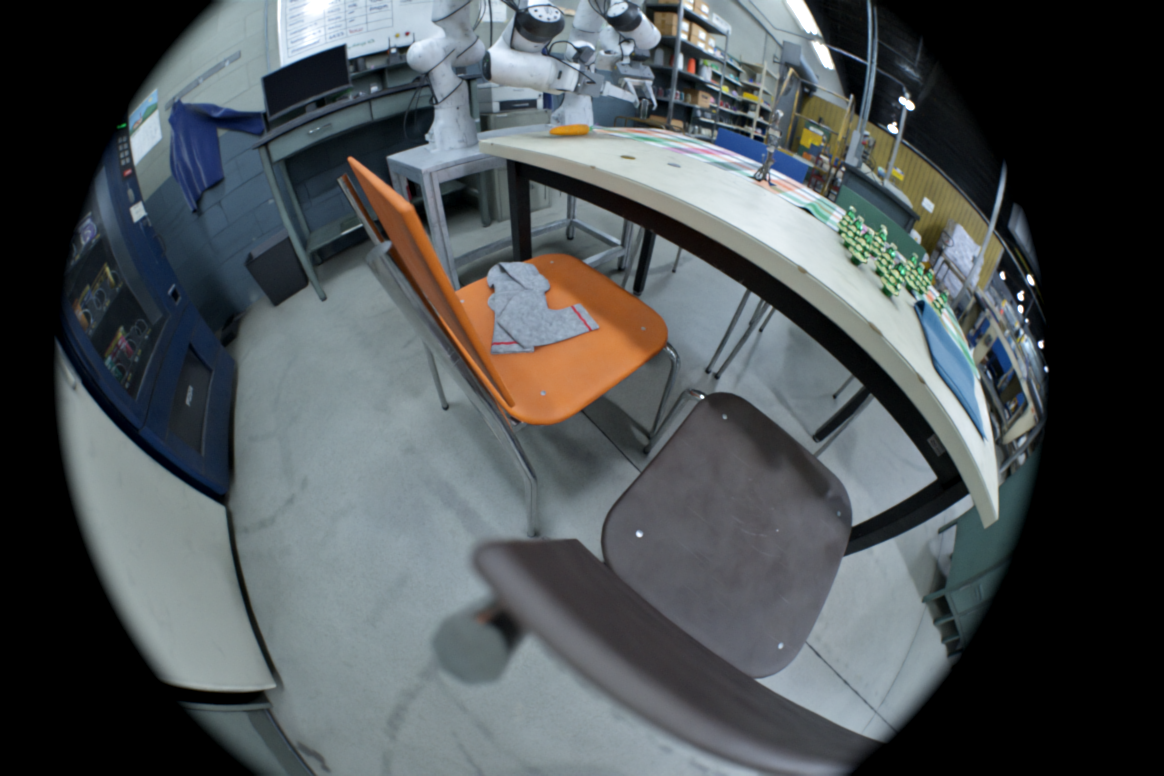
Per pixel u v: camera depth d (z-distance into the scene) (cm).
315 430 90.8
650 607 18.0
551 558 7.1
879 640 29.9
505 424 35.3
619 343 56.5
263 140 63.7
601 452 89.8
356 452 87.0
